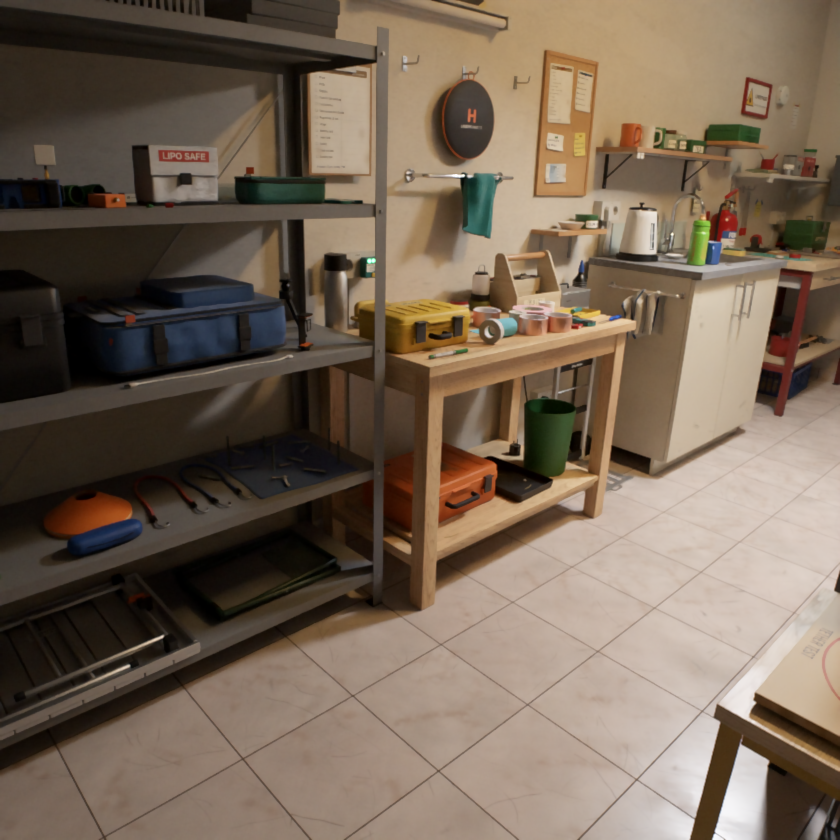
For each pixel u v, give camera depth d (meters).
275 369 1.580
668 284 2.744
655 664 1.820
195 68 1.666
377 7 1.963
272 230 1.936
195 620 1.755
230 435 2.026
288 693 1.684
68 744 1.501
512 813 1.375
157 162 1.341
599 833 1.334
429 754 1.516
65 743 1.503
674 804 1.400
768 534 2.517
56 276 1.583
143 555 1.477
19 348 1.256
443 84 2.207
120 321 1.367
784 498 2.812
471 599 2.087
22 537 1.481
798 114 4.154
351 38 1.934
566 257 2.910
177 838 1.296
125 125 1.593
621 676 1.774
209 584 1.911
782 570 2.280
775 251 3.945
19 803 1.349
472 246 2.504
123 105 1.578
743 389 3.309
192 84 1.672
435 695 1.694
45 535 1.493
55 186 1.244
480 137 2.320
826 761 0.952
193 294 1.490
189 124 1.695
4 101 1.414
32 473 1.666
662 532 2.515
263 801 1.385
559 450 2.483
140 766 1.454
